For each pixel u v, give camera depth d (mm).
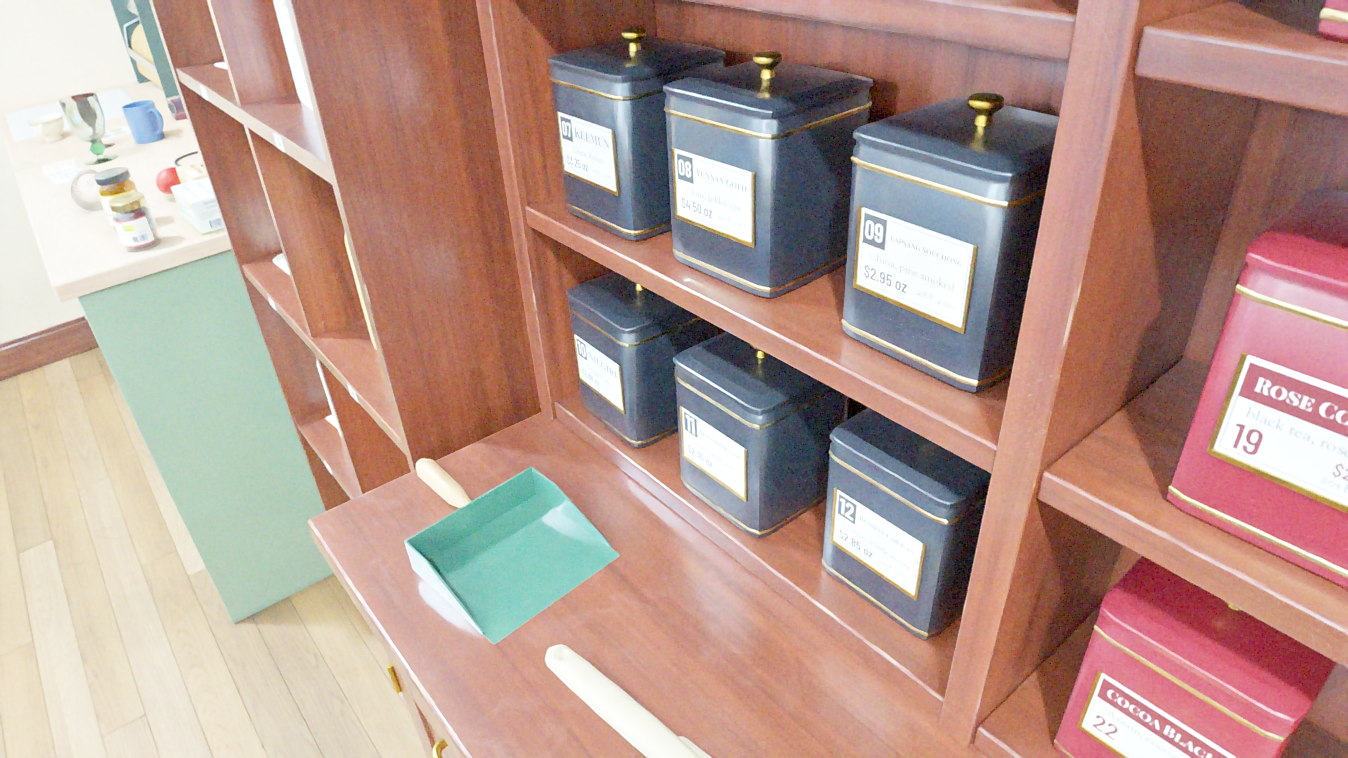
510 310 1052
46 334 2996
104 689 1804
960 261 517
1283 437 393
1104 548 651
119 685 1812
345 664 1845
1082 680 554
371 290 924
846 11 473
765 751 643
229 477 1806
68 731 1714
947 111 563
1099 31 364
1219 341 407
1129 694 523
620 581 799
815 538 799
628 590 789
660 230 794
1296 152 481
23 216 2816
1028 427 478
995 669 594
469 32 876
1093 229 405
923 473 632
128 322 1554
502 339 1062
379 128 857
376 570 825
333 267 1287
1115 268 441
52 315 2995
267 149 1157
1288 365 380
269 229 1573
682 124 666
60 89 2740
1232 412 408
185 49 1365
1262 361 388
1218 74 338
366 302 935
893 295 571
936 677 662
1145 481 476
